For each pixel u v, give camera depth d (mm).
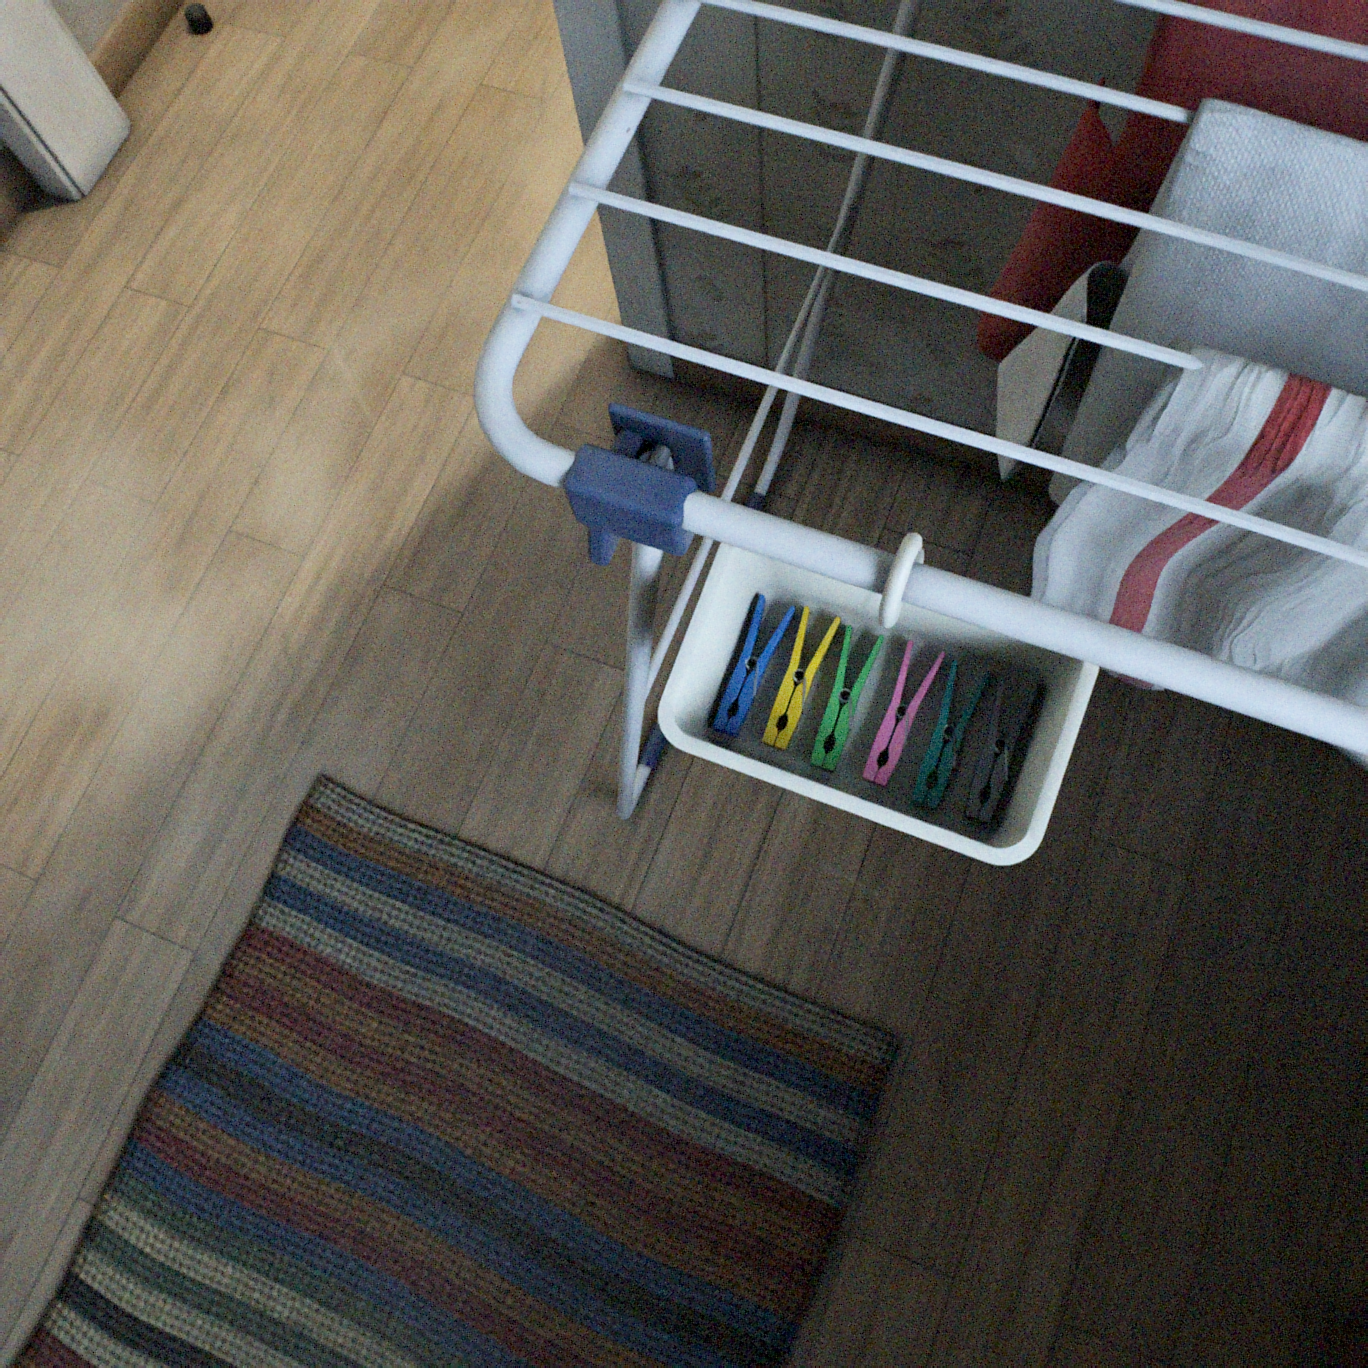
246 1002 1312
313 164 1693
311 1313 1209
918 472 1473
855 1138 1226
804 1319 1183
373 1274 1218
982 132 1005
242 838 1381
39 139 1601
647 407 1528
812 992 1283
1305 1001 1246
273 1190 1250
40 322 1639
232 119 1732
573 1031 1281
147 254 1663
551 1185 1235
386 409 1553
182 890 1366
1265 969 1259
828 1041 1258
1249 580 550
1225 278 551
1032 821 526
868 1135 1234
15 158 1667
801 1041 1259
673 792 1364
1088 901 1294
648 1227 1215
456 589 1464
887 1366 1165
